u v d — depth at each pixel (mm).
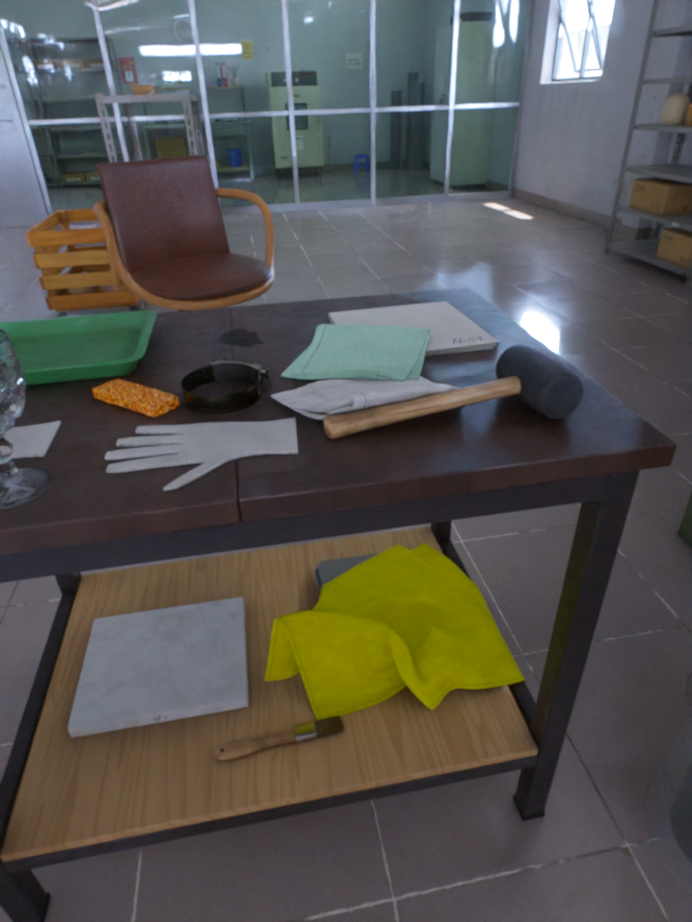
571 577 781
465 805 1091
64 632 1225
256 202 2598
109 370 819
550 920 937
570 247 4927
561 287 3936
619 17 5015
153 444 660
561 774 1136
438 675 1017
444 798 1103
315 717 1011
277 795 899
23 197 6400
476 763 939
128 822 872
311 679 1024
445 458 622
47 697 1060
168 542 604
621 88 5097
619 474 668
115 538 566
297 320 1023
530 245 5034
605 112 5350
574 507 1860
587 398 733
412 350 843
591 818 1066
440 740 968
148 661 1091
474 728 985
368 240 5398
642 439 644
